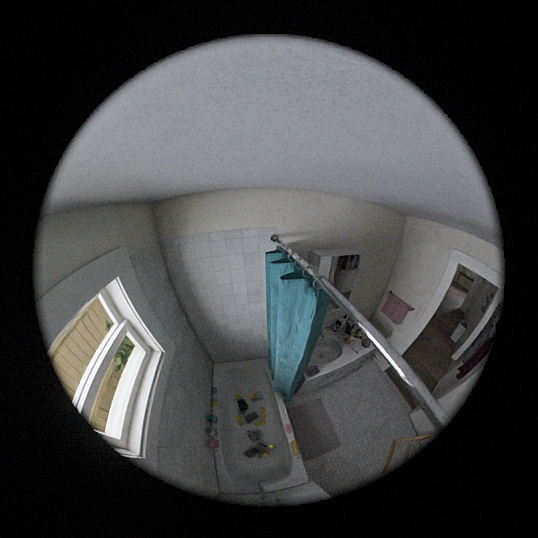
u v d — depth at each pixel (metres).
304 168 0.344
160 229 0.687
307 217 0.866
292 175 0.441
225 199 0.716
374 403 0.952
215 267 0.883
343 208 0.883
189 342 0.944
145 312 0.497
